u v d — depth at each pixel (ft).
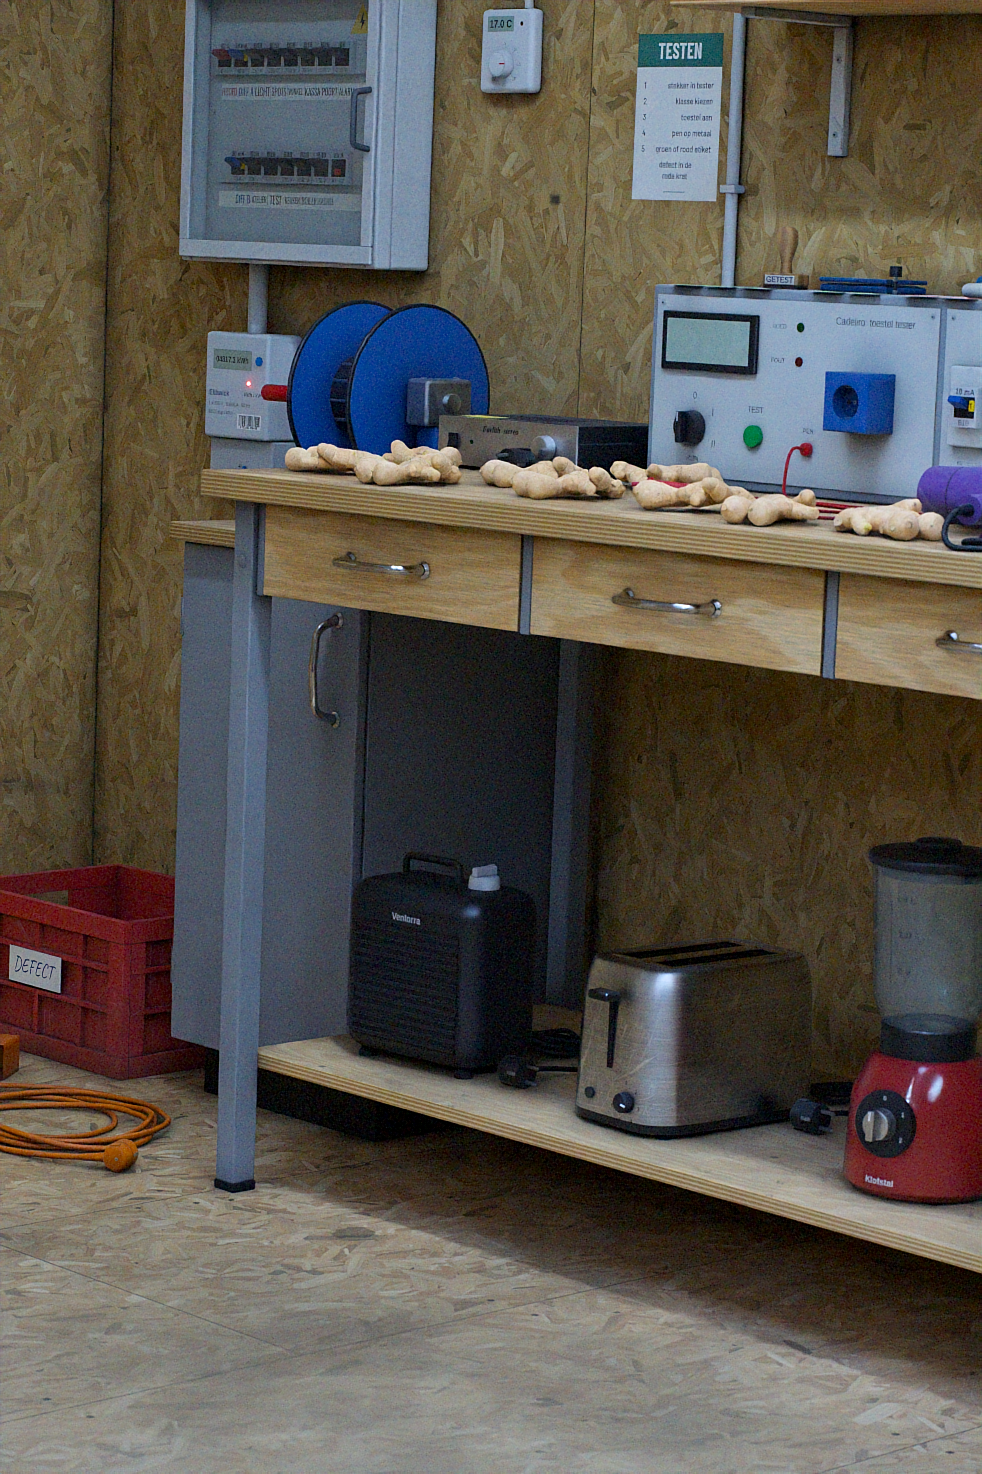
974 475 12.969
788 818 15.739
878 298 14.332
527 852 16.608
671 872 16.250
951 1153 13.194
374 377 16.055
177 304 18.446
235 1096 15.211
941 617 12.421
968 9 14.507
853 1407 12.745
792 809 15.720
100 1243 14.431
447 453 15.411
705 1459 12.138
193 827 16.662
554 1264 14.383
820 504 14.166
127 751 18.950
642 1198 15.431
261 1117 16.583
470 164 16.886
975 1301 14.099
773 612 12.959
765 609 12.985
